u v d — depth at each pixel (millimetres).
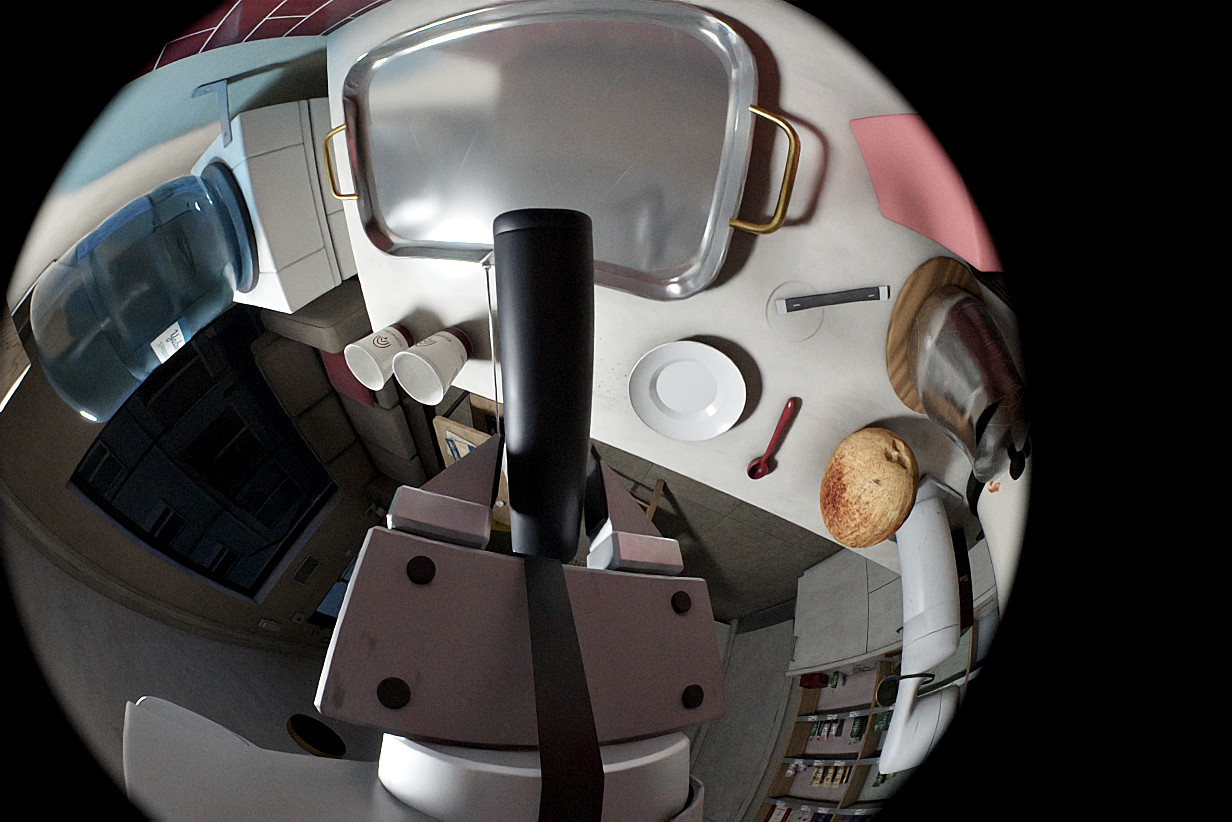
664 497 1725
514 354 72
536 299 64
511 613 57
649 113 121
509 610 58
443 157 207
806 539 1310
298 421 1669
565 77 120
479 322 343
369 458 2392
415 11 78
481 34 99
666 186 159
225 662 1247
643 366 270
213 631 1406
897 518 112
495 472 96
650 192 168
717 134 110
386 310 398
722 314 208
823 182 87
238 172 200
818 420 209
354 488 2355
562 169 183
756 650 1839
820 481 244
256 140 177
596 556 92
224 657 1290
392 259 327
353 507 2898
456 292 326
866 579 817
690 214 165
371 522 3286
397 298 372
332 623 3167
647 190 168
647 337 261
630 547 84
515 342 70
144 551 909
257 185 223
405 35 95
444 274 314
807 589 1300
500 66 124
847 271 117
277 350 1336
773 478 283
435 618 53
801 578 1413
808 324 166
